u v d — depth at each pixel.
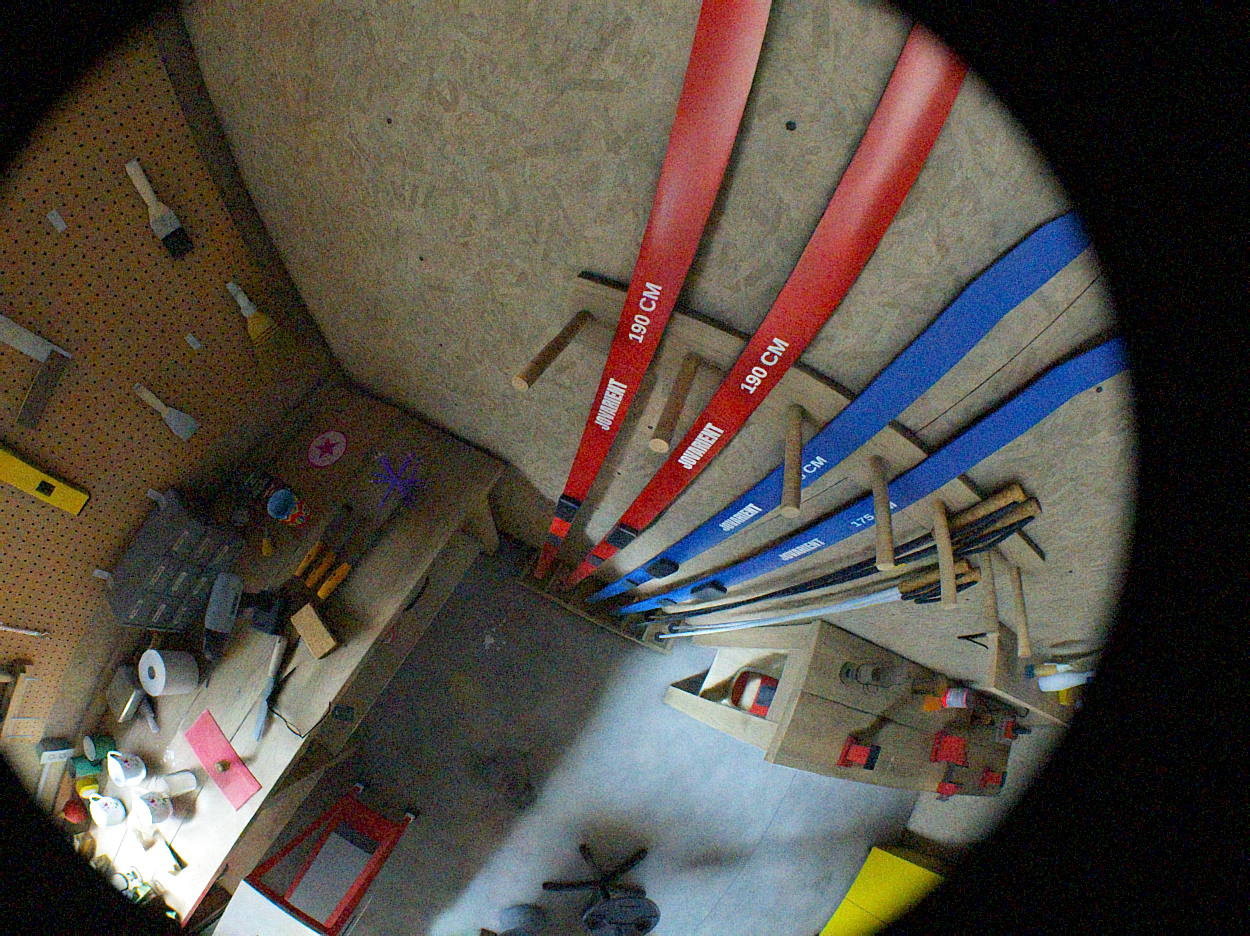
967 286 0.105
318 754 0.832
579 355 0.450
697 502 0.587
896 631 0.512
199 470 0.650
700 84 0.119
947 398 0.182
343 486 0.817
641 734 1.165
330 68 0.181
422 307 0.527
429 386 0.764
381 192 0.343
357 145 0.282
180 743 0.407
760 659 1.122
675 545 0.640
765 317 0.245
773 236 0.199
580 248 0.311
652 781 1.034
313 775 0.732
